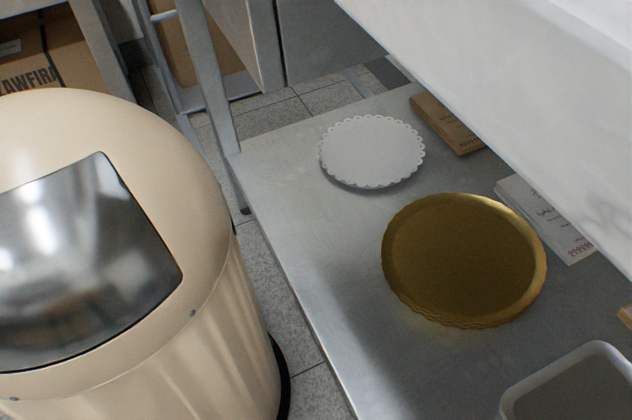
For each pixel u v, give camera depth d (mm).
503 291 767
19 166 397
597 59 79
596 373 685
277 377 856
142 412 520
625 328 741
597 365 693
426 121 1076
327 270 839
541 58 91
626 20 78
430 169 983
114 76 1031
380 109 1116
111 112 469
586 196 93
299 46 356
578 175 93
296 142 1058
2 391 427
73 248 396
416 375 713
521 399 669
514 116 103
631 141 79
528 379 678
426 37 123
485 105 111
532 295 752
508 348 732
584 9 81
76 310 401
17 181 391
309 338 976
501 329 752
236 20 362
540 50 90
